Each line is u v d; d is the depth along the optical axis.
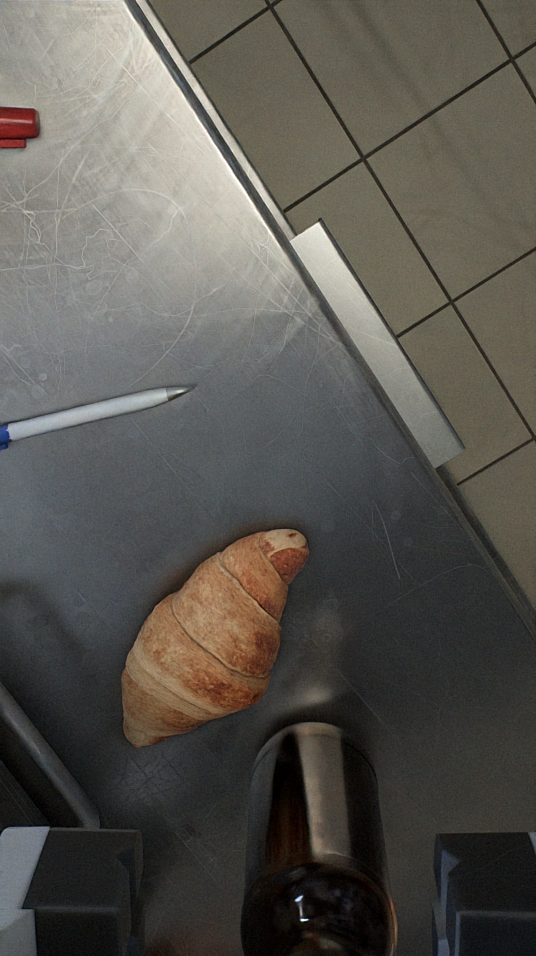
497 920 0.114
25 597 0.646
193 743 0.666
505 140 1.404
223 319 0.605
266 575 0.610
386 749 0.664
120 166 0.587
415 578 0.638
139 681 0.617
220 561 0.617
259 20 1.376
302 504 0.629
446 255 1.439
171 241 0.595
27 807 0.653
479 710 0.656
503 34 1.374
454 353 1.469
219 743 0.665
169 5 1.374
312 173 1.418
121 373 0.613
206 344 0.608
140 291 0.602
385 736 0.662
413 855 0.680
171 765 0.669
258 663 0.610
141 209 0.592
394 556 0.635
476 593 0.639
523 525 1.523
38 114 0.576
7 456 0.626
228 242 0.595
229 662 0.603
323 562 0.637
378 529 0.631
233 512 0.631
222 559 0.618
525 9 1.366
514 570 1.539
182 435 0.621
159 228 0.594
